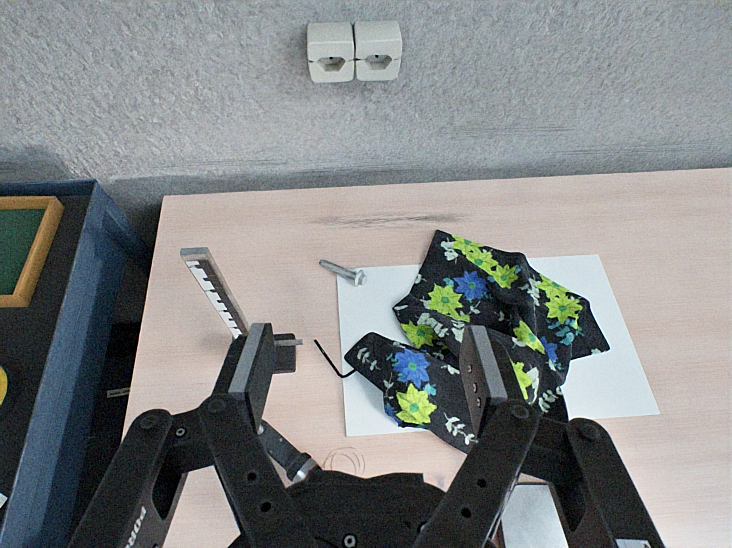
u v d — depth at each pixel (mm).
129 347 1314
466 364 165
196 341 664
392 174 878
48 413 550
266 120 738
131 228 804
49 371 556
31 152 763
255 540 97
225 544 539
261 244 747
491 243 751
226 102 701
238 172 843
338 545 101
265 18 588
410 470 581
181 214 776
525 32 631
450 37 630
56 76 641
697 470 583
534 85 713
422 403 573
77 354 667
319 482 115
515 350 598
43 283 645
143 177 837
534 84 711
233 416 130
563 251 745
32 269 633
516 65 678
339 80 630
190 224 766
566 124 793
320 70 614
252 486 107
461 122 771
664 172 830
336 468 581
